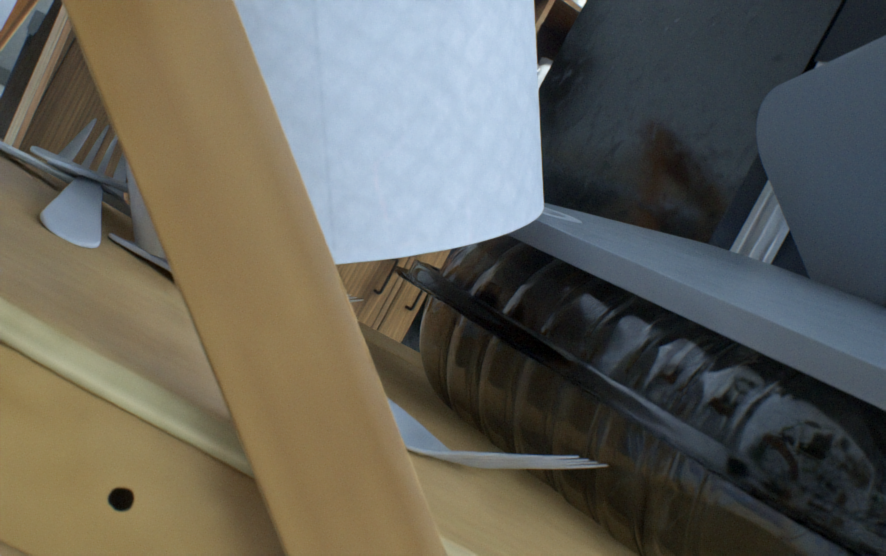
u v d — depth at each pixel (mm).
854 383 264
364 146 310
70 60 2760
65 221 322
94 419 209
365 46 305
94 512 210
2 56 6135
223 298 190
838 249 464
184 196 187
